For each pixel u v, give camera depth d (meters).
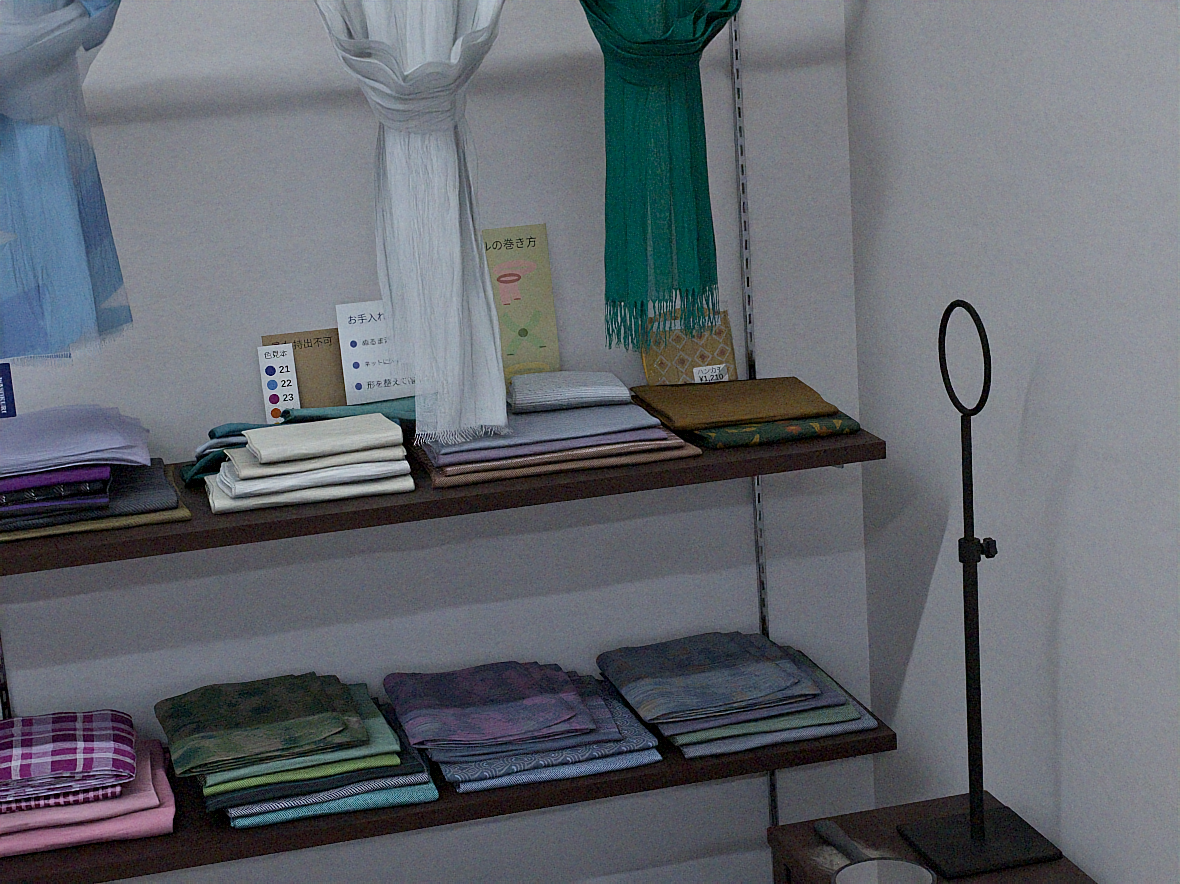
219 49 2.685
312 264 2.770
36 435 2.589
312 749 2.617
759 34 2.857
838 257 2.951
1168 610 2.222
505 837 3.005
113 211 2.693
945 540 2.766
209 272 2.739
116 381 2.738
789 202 2.917
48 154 2.382
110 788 2.555
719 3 2.530
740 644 2.923
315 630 2.873
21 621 2.771
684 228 2.595
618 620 2.981
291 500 2.513
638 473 2.557
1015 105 2.419
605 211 2.854
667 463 2.593
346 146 2.749
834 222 2.939
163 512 2.491
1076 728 2.465
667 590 2.990
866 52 2.821
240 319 2.761
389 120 2.482
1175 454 2.168
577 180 2.835
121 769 2.556
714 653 2.900
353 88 2.736
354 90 2.737
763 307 2.939
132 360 2.737
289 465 2.518
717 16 2.519
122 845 2.538
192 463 2.756
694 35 2.528
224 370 2.770
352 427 2.586
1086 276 2.305
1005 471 2.564
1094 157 2.256
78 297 2.424
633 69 2.524
